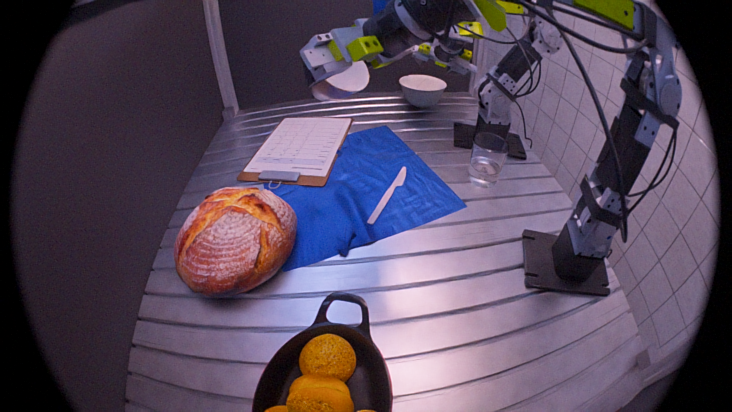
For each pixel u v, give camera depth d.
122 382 0.263
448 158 0.675
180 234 0.414
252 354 0.354
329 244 0.500
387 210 0.554
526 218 0.525
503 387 0.300
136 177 0.430
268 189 0.612
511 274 0.435
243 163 0.694
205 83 0.734
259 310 0.408
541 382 0.292
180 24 0.518
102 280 0.298
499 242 0.494
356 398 0.307
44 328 0.130
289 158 0.686
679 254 0.435
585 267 0.368
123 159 0.384
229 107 0.898
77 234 0.251
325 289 0.436
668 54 0.111
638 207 0.676
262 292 0.432
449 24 0.207
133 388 0.269
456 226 0.519
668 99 0.144
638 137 0.207
